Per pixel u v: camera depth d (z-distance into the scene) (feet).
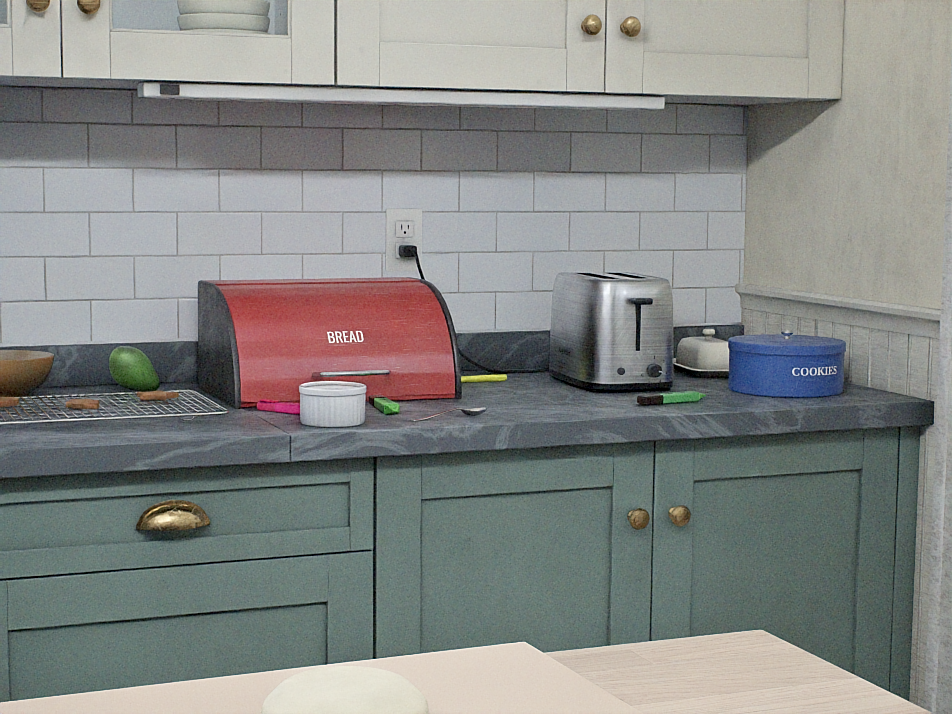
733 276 10.982
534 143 10.354
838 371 9.358
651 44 9.433
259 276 9.802
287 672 3.975
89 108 9.336
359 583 8.169
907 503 9.328
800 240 10.381
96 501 7.674
